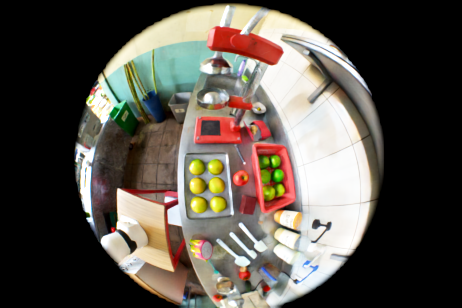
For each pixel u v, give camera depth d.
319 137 0.238
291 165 0.391
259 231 0.334
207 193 0.346
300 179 0.344
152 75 0.575
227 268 0.228
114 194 0.427
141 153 1.018
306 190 0.301
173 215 0.717
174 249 0.695
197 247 0.207
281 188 0.363
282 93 0.392
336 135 0.160
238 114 0.345
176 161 1.143
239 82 0.736
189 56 0.542
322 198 0.211
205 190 0.348
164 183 1.007
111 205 0.317
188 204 0.313
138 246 0.116
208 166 0.363
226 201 0.352
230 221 0.330
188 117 0.443
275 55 0.095
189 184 0.341
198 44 0.408
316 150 0.259
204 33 0.273
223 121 0.455
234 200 0.364
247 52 0.100
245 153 0.447
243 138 0.474
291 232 0.268
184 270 0.498
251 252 0.275
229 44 0.081
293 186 0.350
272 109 0.496
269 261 0.267
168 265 0.159
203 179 0.361
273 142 0.518
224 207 0.318
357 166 0.079
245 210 0.311
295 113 0.343
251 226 0.337
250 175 0.416
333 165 0.181
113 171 0.481
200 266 0.208
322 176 0.228
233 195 0.370
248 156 0.446
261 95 0.585
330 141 0.190
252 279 0.196
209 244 0.258
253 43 0.075
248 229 0.330
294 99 0.324
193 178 0.352
